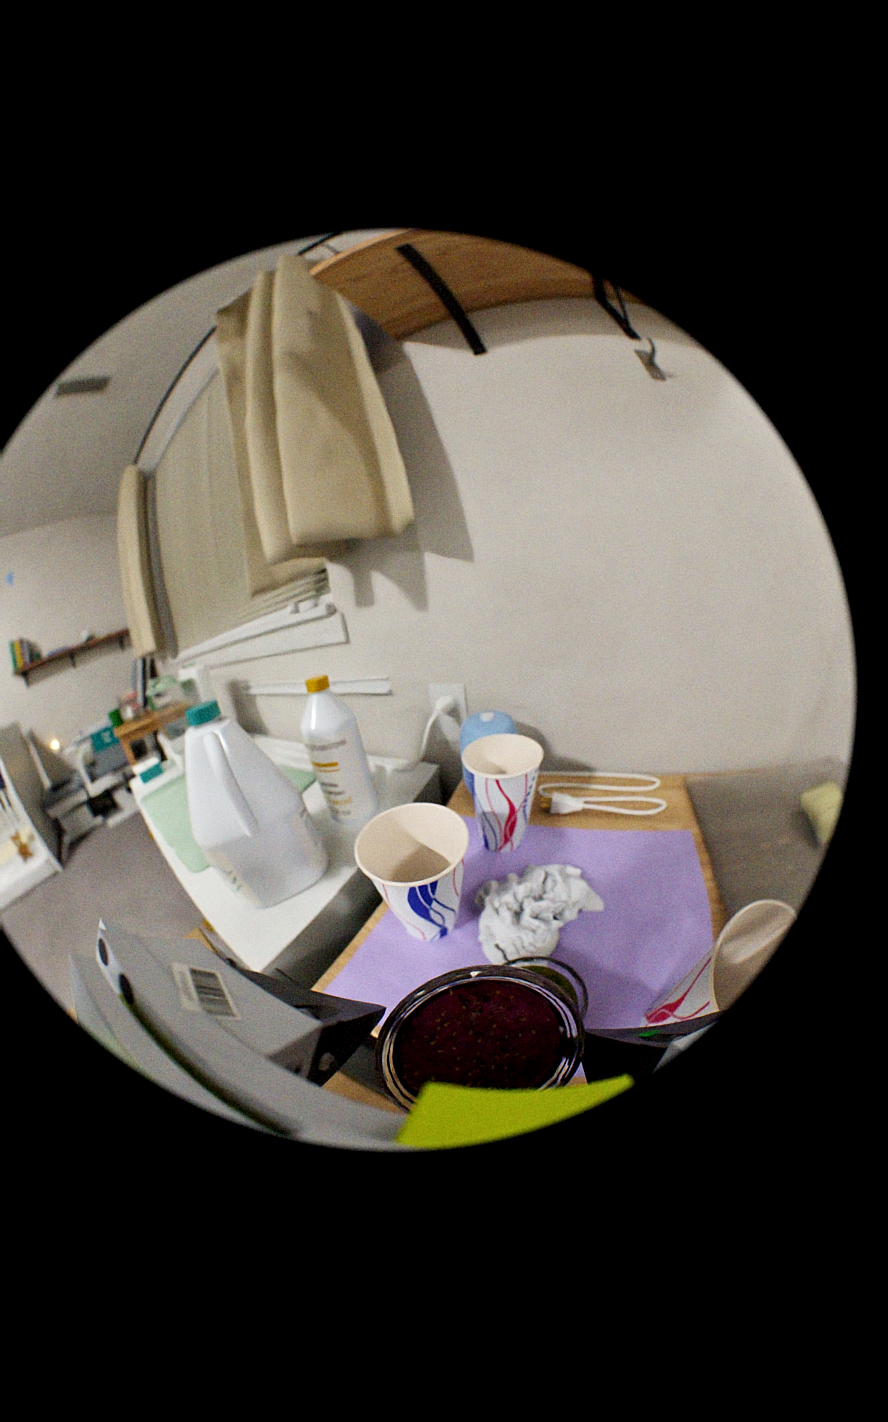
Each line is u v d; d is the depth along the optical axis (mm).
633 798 303
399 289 138
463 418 318
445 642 483
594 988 111
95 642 1431
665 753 331
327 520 346
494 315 180
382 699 596
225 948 554
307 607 670
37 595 945
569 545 328
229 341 285
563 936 175
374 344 298
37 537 804
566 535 324
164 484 957
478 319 197
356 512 371
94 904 552
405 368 308
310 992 54
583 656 371
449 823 228
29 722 943
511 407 275
